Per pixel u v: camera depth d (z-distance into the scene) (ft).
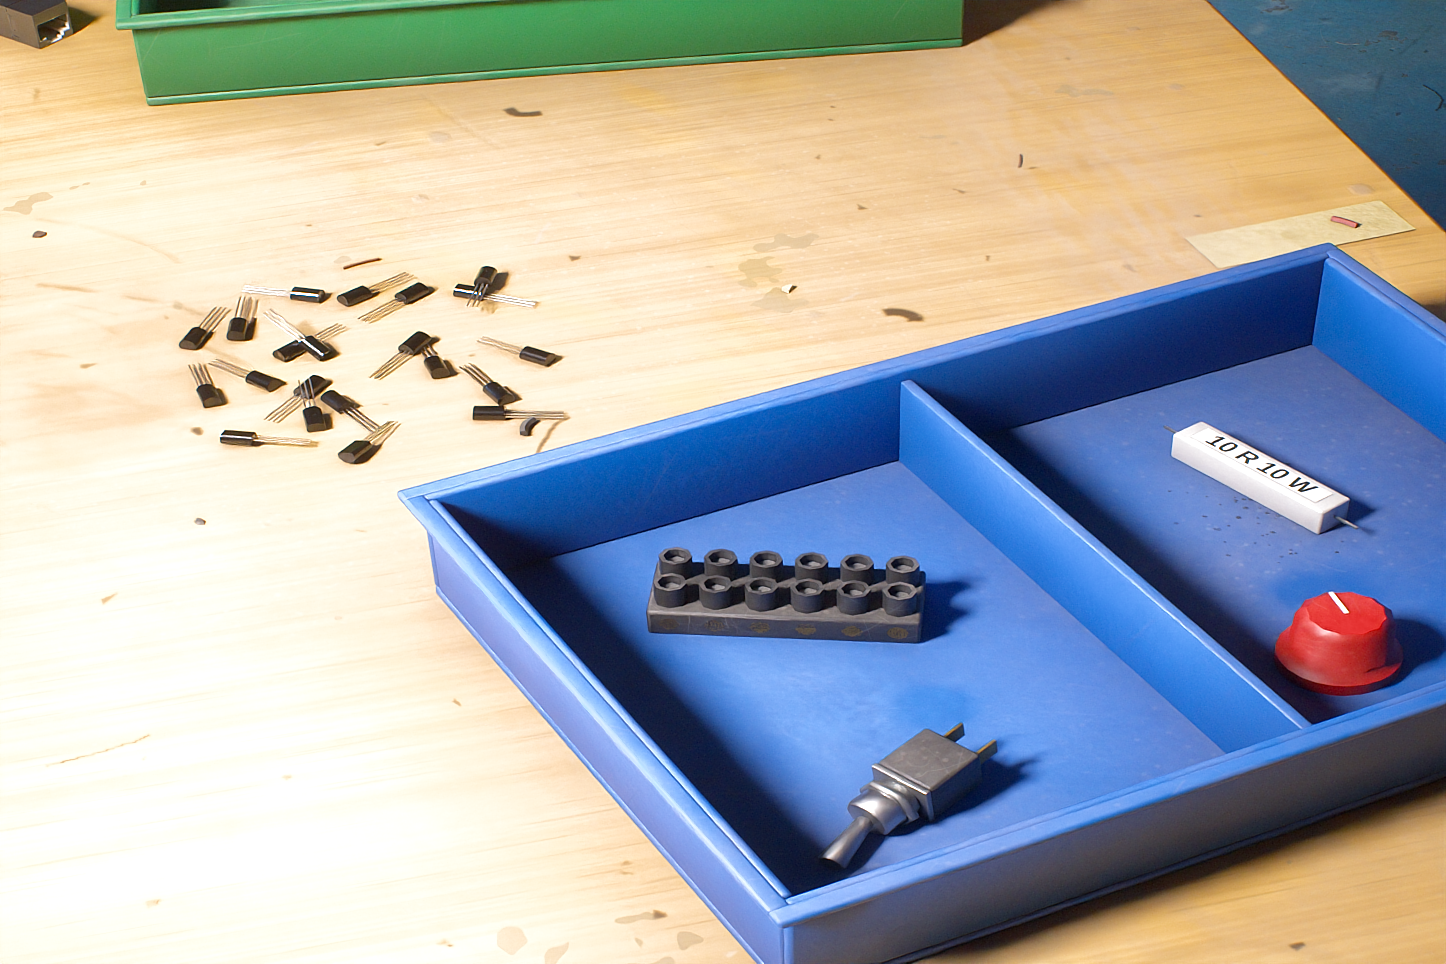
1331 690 2.282
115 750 2.284
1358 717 2.107
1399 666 2.295
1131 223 2.853
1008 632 2.356
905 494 2.501
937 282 2.777
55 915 2.142
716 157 2.966
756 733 2.268
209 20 2.986
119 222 2.896
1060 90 3.060
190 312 2.766
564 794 2.235
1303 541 2.439
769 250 2.827
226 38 3.021
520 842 2.195
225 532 2.499
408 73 3.082
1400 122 7.875
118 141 3.022
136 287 2.802
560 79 3.100
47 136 3.035
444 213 2.893
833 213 2.877
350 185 2.940
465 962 2.098
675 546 2.452
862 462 2.519
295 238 2.864
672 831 2.128
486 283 2.770
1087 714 2.276
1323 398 2.598
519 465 2.366
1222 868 2.156
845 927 2.018
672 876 2.163
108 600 2.430
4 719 2.315
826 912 1.971
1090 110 3.026
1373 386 2.599
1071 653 2.333
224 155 2.993
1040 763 2.234
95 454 2.591
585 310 2.752
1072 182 2.915
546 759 2.267
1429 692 2.127
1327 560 2.418
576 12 3.046
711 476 2.453
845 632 2.342
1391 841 2.173
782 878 2.143
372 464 2.570
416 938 2.118
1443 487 2.492
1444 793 2.212
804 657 2.337
